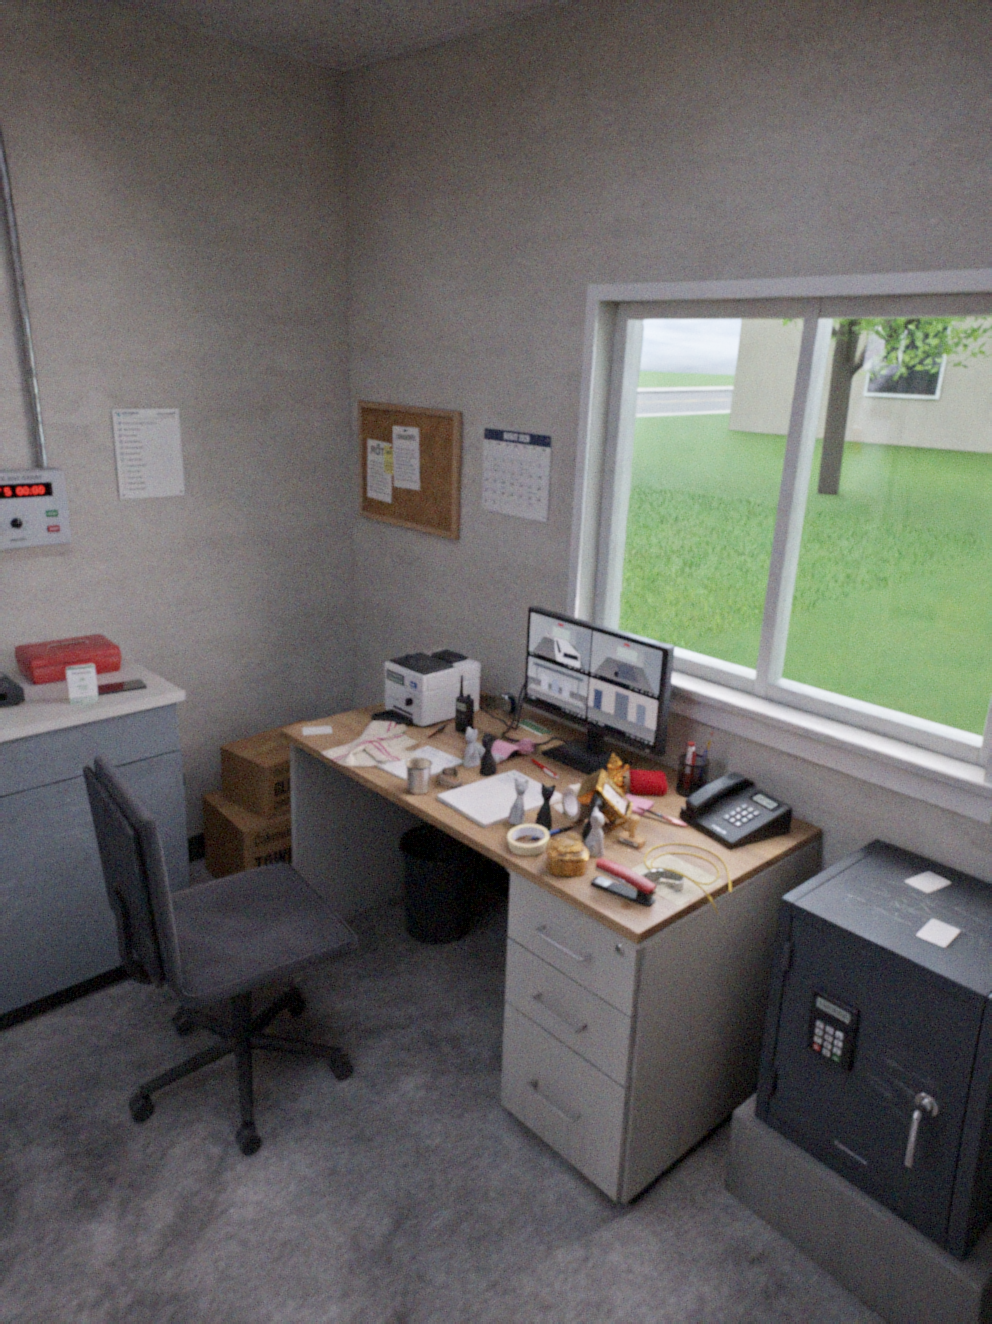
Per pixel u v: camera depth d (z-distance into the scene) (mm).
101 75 2840
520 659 3198
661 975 2108
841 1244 2116
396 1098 2565
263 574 3561
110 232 2942
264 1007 2889
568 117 2666
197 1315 2025
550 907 2209
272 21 2867
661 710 2569
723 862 2286
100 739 2694
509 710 3185
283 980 3009
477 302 3045
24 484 2877
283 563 3607
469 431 3179
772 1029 2169
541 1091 2357
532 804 2513
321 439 3588
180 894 2600
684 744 2756
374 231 3347
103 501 3113
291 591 3660
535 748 2894
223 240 3173
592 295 2692
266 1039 2598
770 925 2411
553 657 2831
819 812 2480
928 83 2012
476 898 3469
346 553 3787
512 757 2825
